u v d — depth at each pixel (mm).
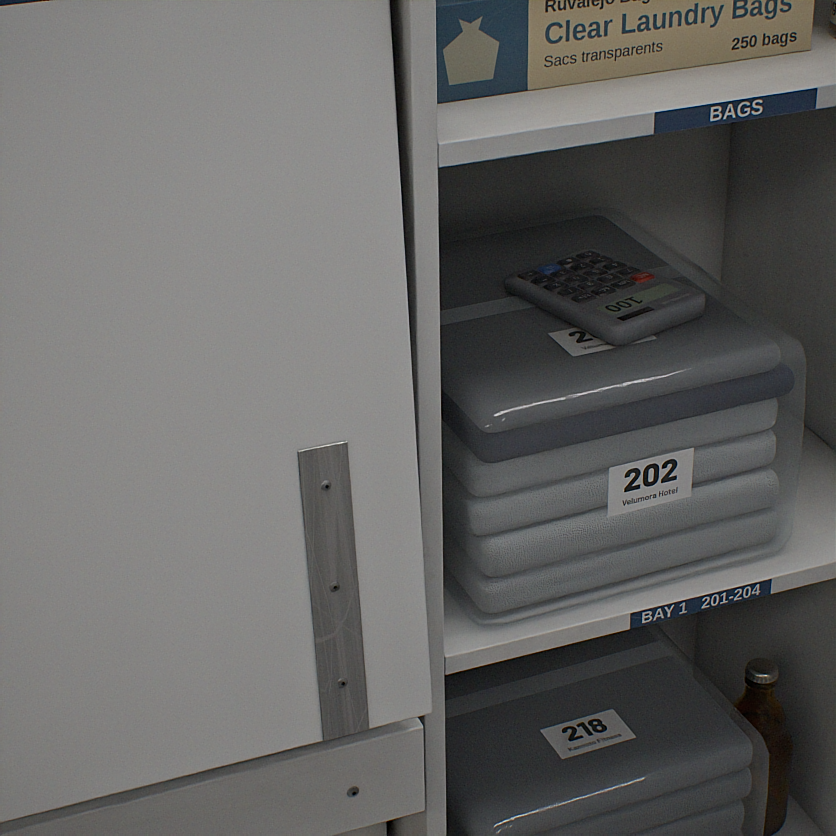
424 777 1455
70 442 1184
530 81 1285
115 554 1225
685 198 1755
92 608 1233
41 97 1097
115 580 1232
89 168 1124
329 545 1280
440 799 1469
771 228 1701
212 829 1368
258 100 1147
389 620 1323
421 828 1493
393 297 1231
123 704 1268
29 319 1144
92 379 1174
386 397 1256
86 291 1151
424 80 1174
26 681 1235
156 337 1179
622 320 1423
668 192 1745
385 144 1189
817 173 1608
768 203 1697
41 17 1081
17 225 1120
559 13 1269
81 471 1194
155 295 1169
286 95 1152
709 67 1328
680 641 2023
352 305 1222
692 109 1258
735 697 1961
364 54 1161
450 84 1263
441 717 1429
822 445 1679
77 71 1100
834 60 1337
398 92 1199
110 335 1168
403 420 1267
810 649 1784
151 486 1216
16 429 1167
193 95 1131
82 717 1260
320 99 1161
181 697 1283
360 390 1247
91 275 1149
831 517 1570
